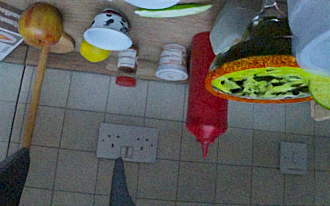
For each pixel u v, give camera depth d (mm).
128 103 631
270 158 652
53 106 605
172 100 647
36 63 612
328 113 373
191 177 615
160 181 604
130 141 604
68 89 618
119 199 90
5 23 421
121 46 461
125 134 606
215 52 400
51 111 602
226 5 352
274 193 635
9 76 604
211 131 431
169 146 623
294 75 190
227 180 626
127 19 453
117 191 94
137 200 588
